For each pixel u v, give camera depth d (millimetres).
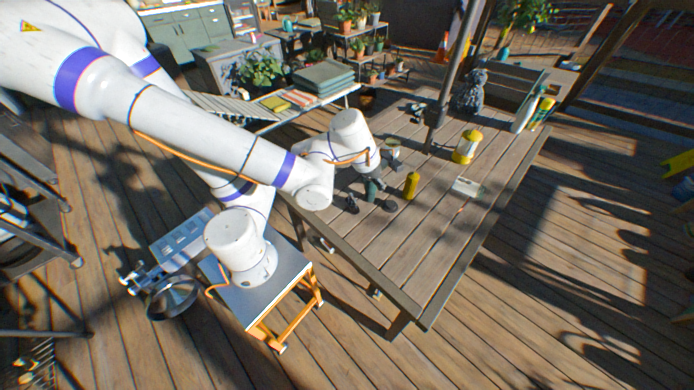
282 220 1836
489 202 996
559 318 1324
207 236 699
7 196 1507
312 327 1319
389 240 879
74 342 1292
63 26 387
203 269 917
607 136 2520
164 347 1266
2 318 1384
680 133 2358
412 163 1181
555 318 1324
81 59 370
